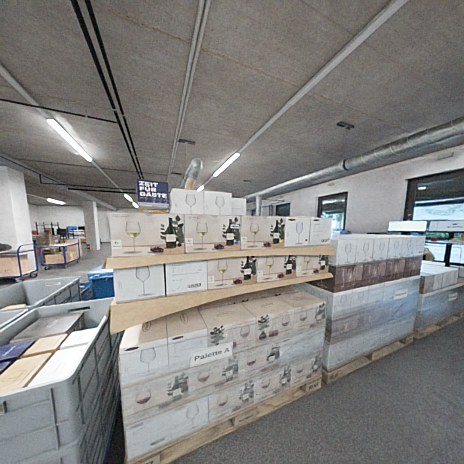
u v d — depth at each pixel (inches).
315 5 44.01
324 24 48.12
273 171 174.00
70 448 19.40
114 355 36.58
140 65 60.17
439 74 63.89
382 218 161.78
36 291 53.64
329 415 37.70
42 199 343.53
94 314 38.85
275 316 35.49
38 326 31.62
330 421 36.54
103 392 29.12
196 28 48.16
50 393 18.12
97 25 44.64
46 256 167.71
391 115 87.24
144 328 29.94
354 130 100.60
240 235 30.57
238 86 69.17
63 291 47.48
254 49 54.86
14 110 83.17
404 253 53.11
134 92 72.18
